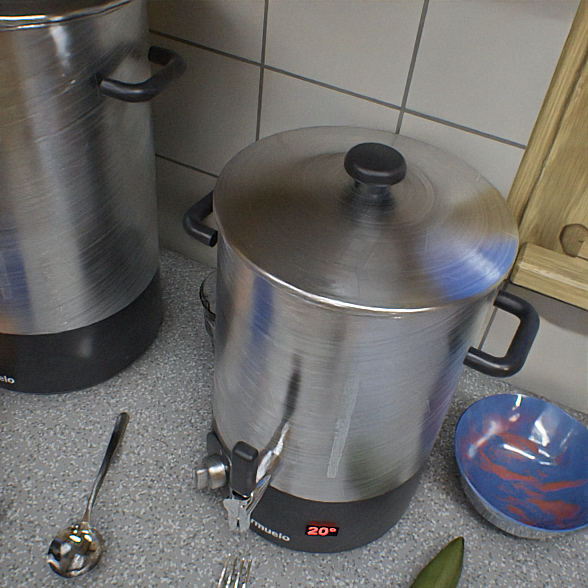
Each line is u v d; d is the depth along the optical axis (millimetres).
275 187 458
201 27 681
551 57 562
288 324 427
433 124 640
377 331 413
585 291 639
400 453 521
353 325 410
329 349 428
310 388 457
